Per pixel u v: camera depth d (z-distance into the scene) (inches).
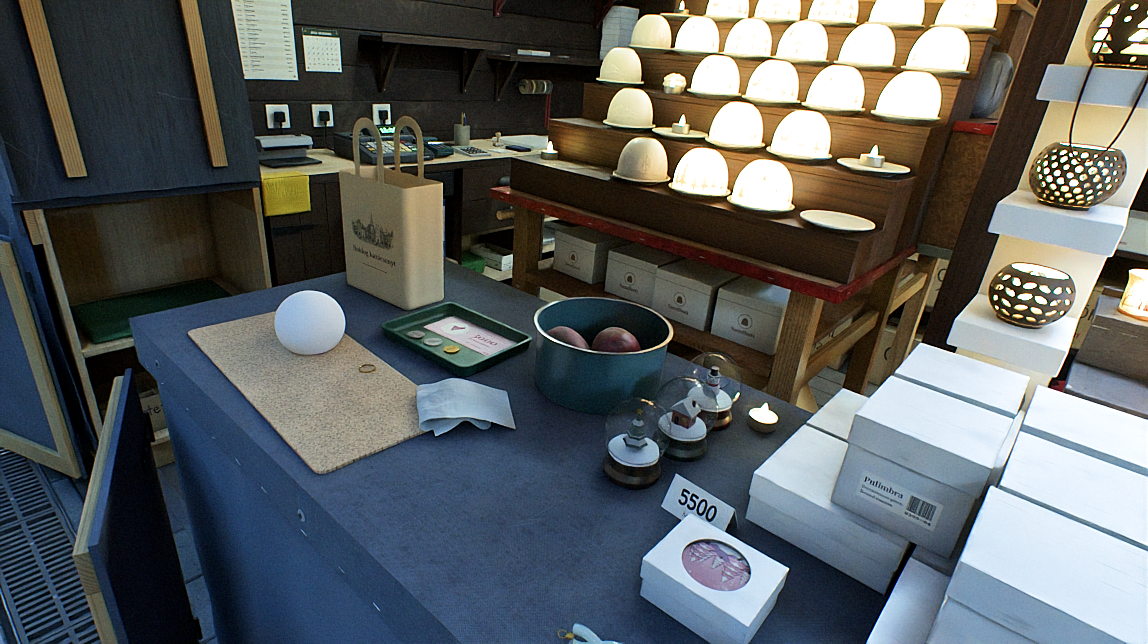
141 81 63.84
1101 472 20.29
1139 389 32.04
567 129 55.65
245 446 29.86
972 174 45.68
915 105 41.62
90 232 78.03
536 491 27.06
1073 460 20.82
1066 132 30.83
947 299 42.82
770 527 25.82
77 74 59.92
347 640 29.54
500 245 126.66
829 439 28.31
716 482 28.66
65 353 71.47
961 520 21.10
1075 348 94.08
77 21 59.03
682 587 20.72
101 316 75.51
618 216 48.59
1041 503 18.61
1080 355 34.58
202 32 66.28
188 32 65.33
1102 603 15.06
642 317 37.74
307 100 95.05
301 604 33.23
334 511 24.94
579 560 23.60
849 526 23.35
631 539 24.85
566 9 128.52
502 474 27.93
